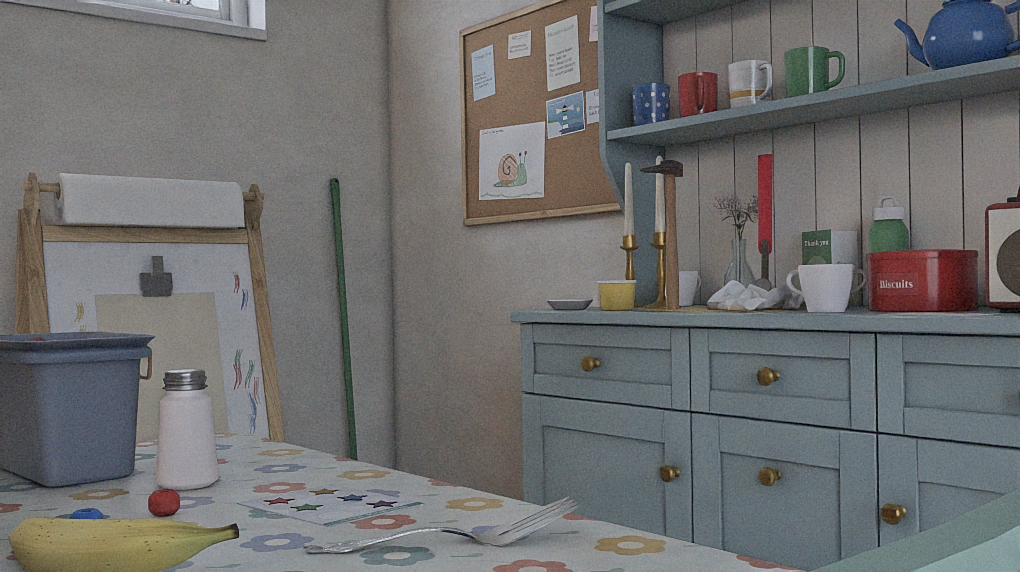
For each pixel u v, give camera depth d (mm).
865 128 1954
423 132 3218
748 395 1652
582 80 2615
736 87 1986
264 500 848
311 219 3193
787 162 2096
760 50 2144
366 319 3320
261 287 2654
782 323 1579
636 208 2303
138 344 962
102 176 2396
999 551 186
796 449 1581
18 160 2642
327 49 3233
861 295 1968
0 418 1014
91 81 2762
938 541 187
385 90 3373
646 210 2325
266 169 3095
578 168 2633
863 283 1739
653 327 1816
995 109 1755
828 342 1532
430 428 3219
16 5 2641
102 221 2361
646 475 1846
